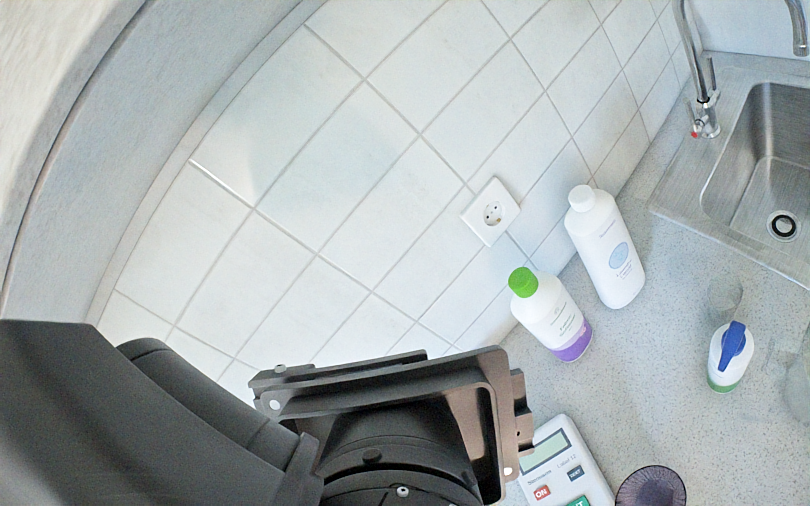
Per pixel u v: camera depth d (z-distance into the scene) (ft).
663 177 1.761
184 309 1.351
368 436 0.327
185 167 1.143
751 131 1.563
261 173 1.258
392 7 1.147
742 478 0.737
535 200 1.756
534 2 1.299
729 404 0.946
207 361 1.485
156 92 0.474
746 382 0.927
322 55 1.152
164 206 1.167
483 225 1.658
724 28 1.501
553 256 1.977
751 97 1.437
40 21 0.164
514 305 1.475
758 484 0.671
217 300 1.391
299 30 1.083
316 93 1.206
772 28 1.140
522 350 1.970
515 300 1.466
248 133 1.181
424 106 1.362
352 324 1.672
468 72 1.358
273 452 0.193
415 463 0.275
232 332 1.473
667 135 1.866
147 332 1.324
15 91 0.178
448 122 1.425
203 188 1.199
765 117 1.481
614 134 1.787
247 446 0.186
